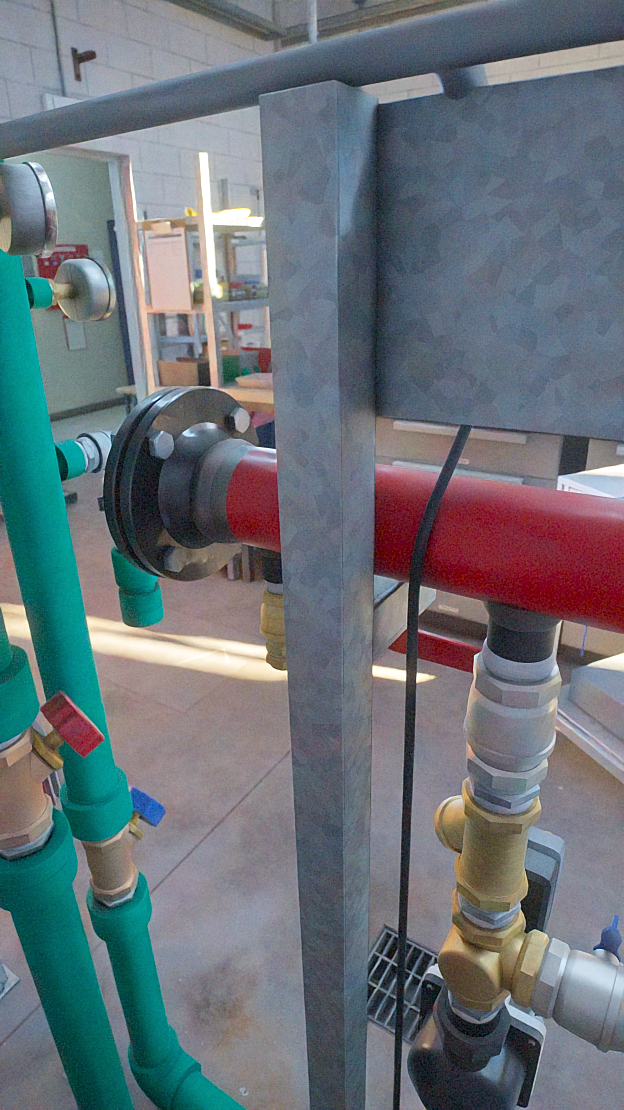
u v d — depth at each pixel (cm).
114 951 92.1
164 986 129.2
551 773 181.0
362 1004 56.2
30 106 376.4
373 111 30.1
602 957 51.7
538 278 29.3
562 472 211.6
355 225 30.7
